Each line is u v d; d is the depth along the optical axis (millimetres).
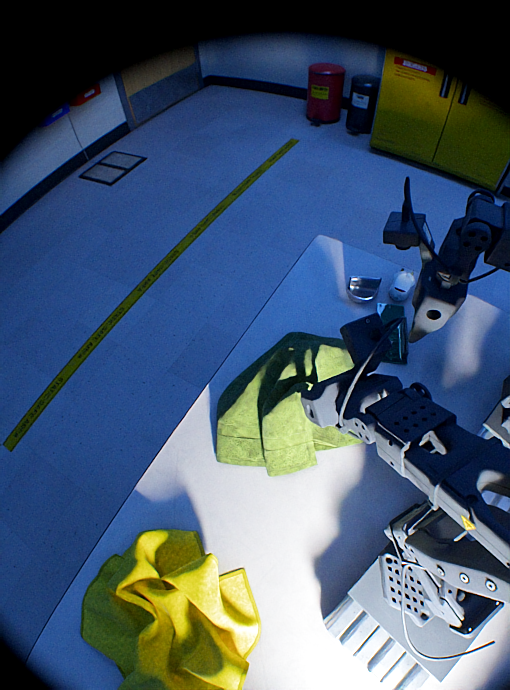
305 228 1818
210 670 320
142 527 418
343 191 1969
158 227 1839
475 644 355
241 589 387
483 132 1676
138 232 1825
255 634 364
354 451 459
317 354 427
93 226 1865
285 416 407
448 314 303
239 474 447
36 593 1063
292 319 553
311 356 414
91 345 1501
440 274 296
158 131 2359
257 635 364
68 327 1548
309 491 437
